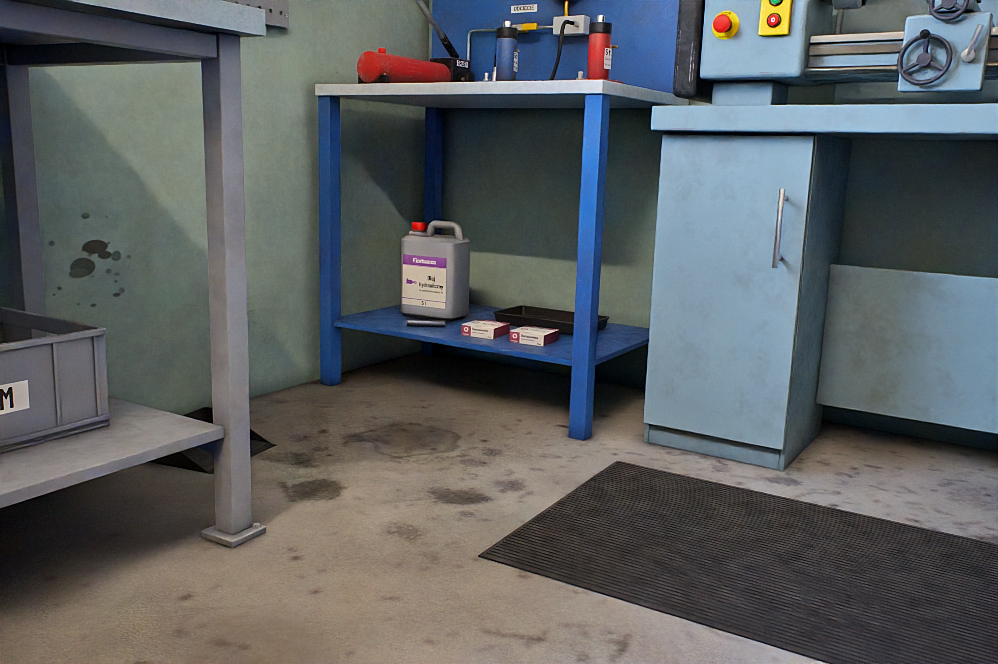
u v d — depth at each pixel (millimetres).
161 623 1296
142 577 1431
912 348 2086
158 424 1532
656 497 1823
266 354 2494
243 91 2307
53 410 1428
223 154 1439
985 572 1540
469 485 1868
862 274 2120
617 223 2672
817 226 1986
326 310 2577
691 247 2034
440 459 2020
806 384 2103
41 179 1883
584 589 1436
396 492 1817
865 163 2285
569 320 2669
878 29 2142
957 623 1365
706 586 1450
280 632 1281
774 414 1989
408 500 1777
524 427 2279
